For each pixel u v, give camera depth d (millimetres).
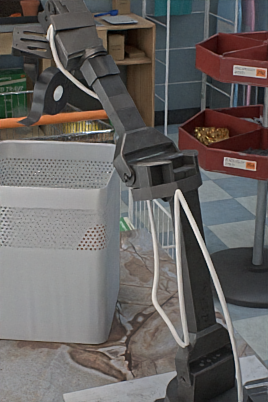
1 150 1637
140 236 1956
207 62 3212
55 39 1232
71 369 1443
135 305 1652
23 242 1444
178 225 1128
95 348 1505
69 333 1511
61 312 1494
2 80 5122
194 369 1184
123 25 4950
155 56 5611
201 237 1097
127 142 1180
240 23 5311
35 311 1498
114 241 1555
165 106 5203
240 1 5282
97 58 1229
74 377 1421
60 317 1499
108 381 1410
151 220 1212
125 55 5184
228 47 3460
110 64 1237
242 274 3612
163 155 1205
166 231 4157
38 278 1470
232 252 3850
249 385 1294
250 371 1424
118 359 1473
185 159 1169
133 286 1726
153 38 5023
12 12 4820
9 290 1486
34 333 1518
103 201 1411
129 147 1178
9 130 5041
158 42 5580
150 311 1630
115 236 1570
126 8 5310
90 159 1637
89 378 1418
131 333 1554
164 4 5400
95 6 5341
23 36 1352
